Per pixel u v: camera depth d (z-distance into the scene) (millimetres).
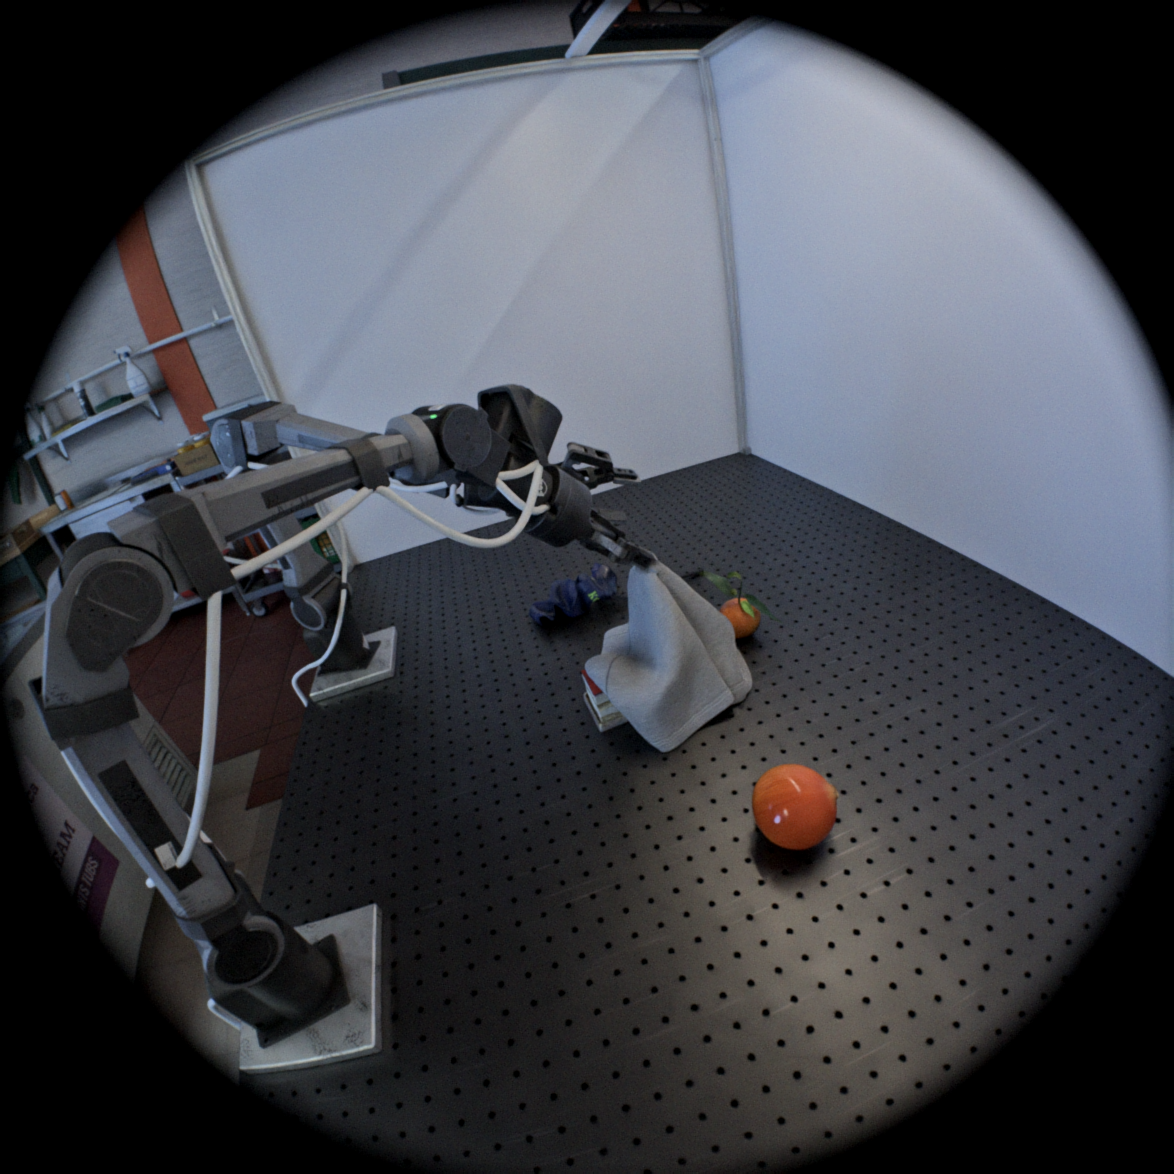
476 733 716
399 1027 415
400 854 572
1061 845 425
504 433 475
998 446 714
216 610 294
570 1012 408
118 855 1235
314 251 974
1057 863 413
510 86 922
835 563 897
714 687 645
